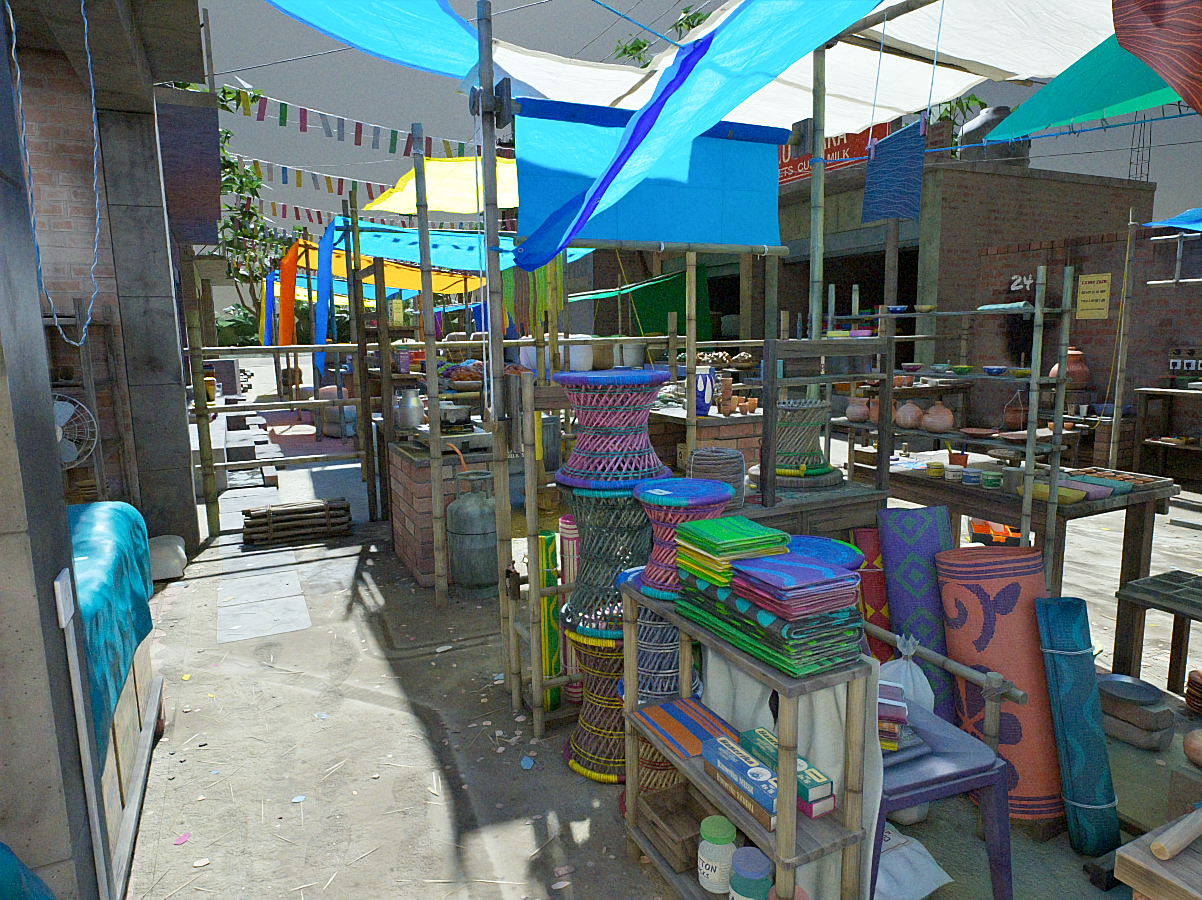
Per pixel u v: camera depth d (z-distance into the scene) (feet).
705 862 5.734
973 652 7.015
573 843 6.828
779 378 8.271
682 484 6.221
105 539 7.312
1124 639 8.720
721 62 5.656
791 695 4.412
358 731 8.828
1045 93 5.724
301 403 18.310
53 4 10.214
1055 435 8.113
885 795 5.258
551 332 19.695
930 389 24.685
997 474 9.187
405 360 15.840
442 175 13.285
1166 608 8.261
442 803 7.444
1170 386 21.500
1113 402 23.574
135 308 15.523
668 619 5.601
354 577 14.386
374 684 10.005
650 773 7.057
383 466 18.634
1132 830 6.777
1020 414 24.924
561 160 8.999
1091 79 5.252
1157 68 3.574
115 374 15.317
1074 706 6.488
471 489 13.220
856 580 4.624
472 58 11.257
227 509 19.845
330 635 11.668
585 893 6.219
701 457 8.034
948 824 6.989
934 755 5.671
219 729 8.933
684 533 5.379
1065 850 6.616
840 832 4.819
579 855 6.670
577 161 9.073
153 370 15.801
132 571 7.732
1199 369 21.284
